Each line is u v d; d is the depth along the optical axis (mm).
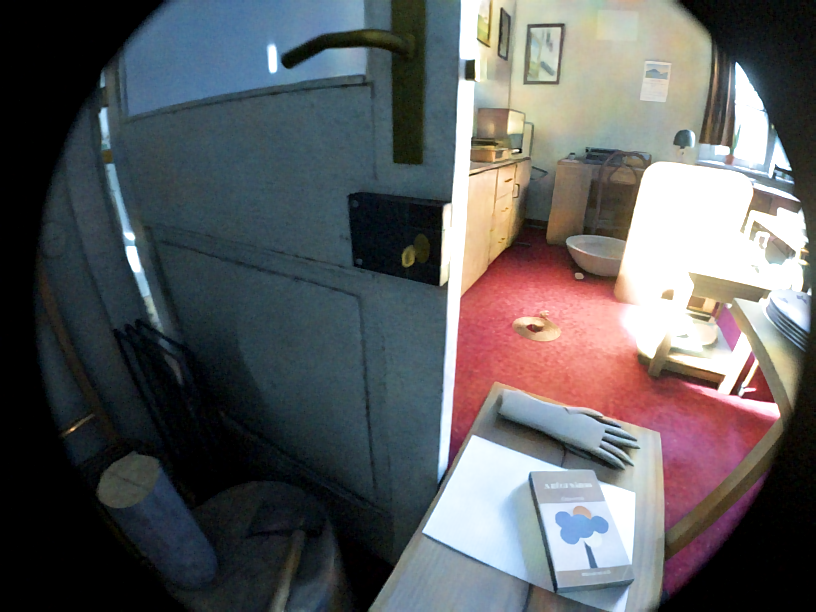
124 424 872
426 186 363
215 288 676
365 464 657
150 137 590
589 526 457
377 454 634
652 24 2533
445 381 468
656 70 2679
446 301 408
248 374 751
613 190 3220
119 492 337
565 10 2824
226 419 940
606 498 516
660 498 508
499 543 460
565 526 459
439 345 440
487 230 2026
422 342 453
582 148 3256
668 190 1679
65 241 659
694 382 1430
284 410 733
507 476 562
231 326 703
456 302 436
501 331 1823
